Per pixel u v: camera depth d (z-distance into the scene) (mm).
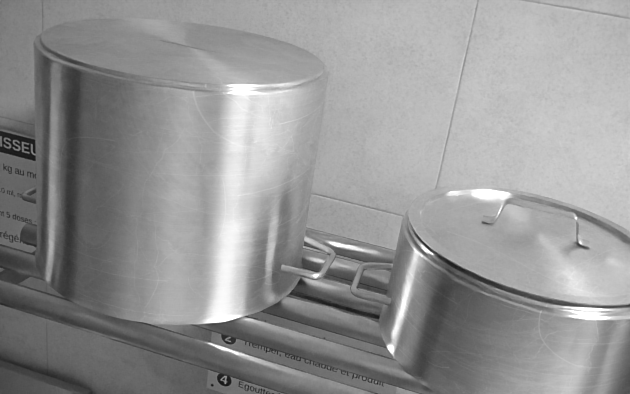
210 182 635
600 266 640
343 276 858
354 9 873
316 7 886
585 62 818
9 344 1252
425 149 909
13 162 1091
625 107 822
